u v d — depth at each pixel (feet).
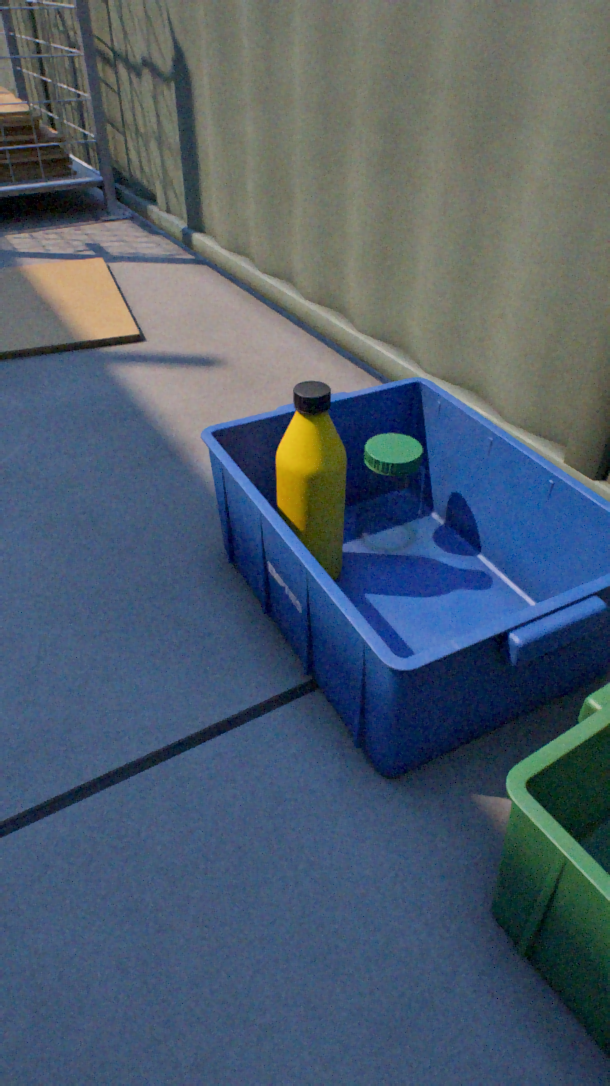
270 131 4.400
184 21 4.910
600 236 2.701
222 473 2.598
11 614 2.684
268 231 4.794
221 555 2.972
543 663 2.157
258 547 2.503
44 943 1.777
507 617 1.903
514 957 1.765
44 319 4.805
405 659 1.782
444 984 1.716
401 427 3.102
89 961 1.746
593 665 2.358
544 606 1.938
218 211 5.296
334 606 2.014
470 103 2.985
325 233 4.248
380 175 3.626
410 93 3.318
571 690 2.397
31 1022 1.643
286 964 1.746
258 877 1.913
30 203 7.383
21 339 4.541
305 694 2.420
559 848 1.404
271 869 1.930
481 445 2.768
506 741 2.263
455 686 1.967
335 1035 1.631
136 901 1.860
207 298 5.306
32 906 1.846
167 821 2.036
